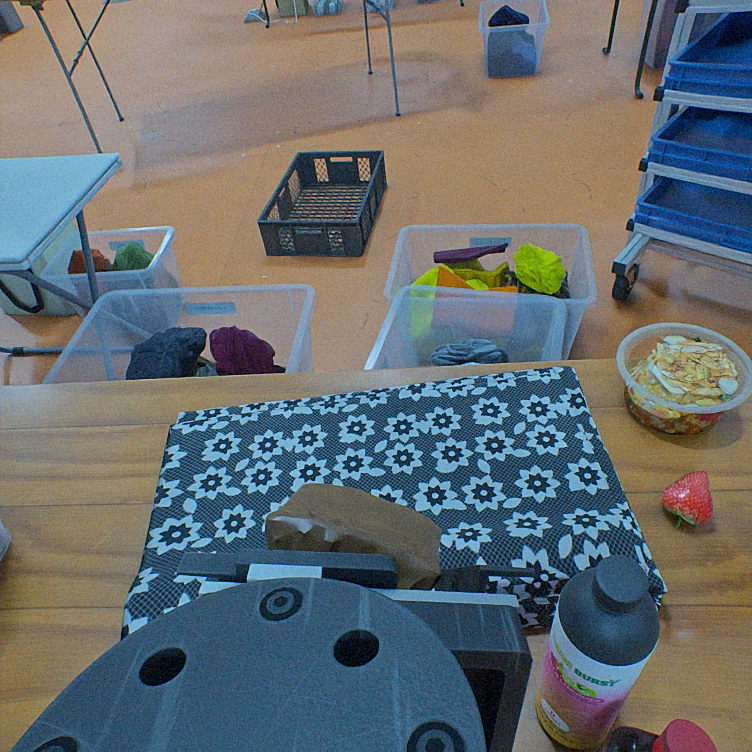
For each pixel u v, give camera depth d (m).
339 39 4.371
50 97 4.073
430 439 0.583
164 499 0.567
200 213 2.668
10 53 4.892
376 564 0.191
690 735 0.275
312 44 4.352
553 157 2.700
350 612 0.090
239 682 0.081
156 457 0.661
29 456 0.682
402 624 0.087
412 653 0.082
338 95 3.547
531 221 2.337
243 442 0.605
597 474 0.535
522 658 0.169
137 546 0.582
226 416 0.634
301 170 2.693
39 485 0.650
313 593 0.095
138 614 0.472
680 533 0.533
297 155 2.646
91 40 5.053
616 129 2.837
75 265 1.940
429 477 0.551
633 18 3.984
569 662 0.332
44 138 3.537
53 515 0.619
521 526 0.496
